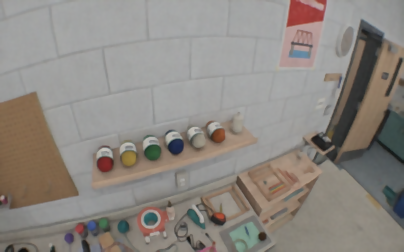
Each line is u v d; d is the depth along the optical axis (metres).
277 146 1.589
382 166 2.596
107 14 0.615
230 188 1.448
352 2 1.081
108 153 0.806
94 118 0.812
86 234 1.046
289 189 1.355
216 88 1.012
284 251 1.674
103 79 0.743
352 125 2.299
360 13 1.190
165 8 0.696
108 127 0.867
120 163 0.856
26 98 0.588
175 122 1.019
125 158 0.799
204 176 1.364
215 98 1.044
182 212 1.282
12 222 0.852
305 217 1.981
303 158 1.652
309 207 2.090
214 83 0.990
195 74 0.918
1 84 0.526
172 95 0.928
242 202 1.338
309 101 1.467
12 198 0.751
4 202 0.686
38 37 0.529
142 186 1.165
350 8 1.107
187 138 1.025
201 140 0.921
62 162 0.823
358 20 1.226
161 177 1.192
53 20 0.529
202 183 1.400
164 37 0.762
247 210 1.285
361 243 1.578
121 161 0.832
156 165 0.861
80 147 0.849
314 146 1.605
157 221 1.056
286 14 0.928
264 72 1.095
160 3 0.676
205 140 1.017
